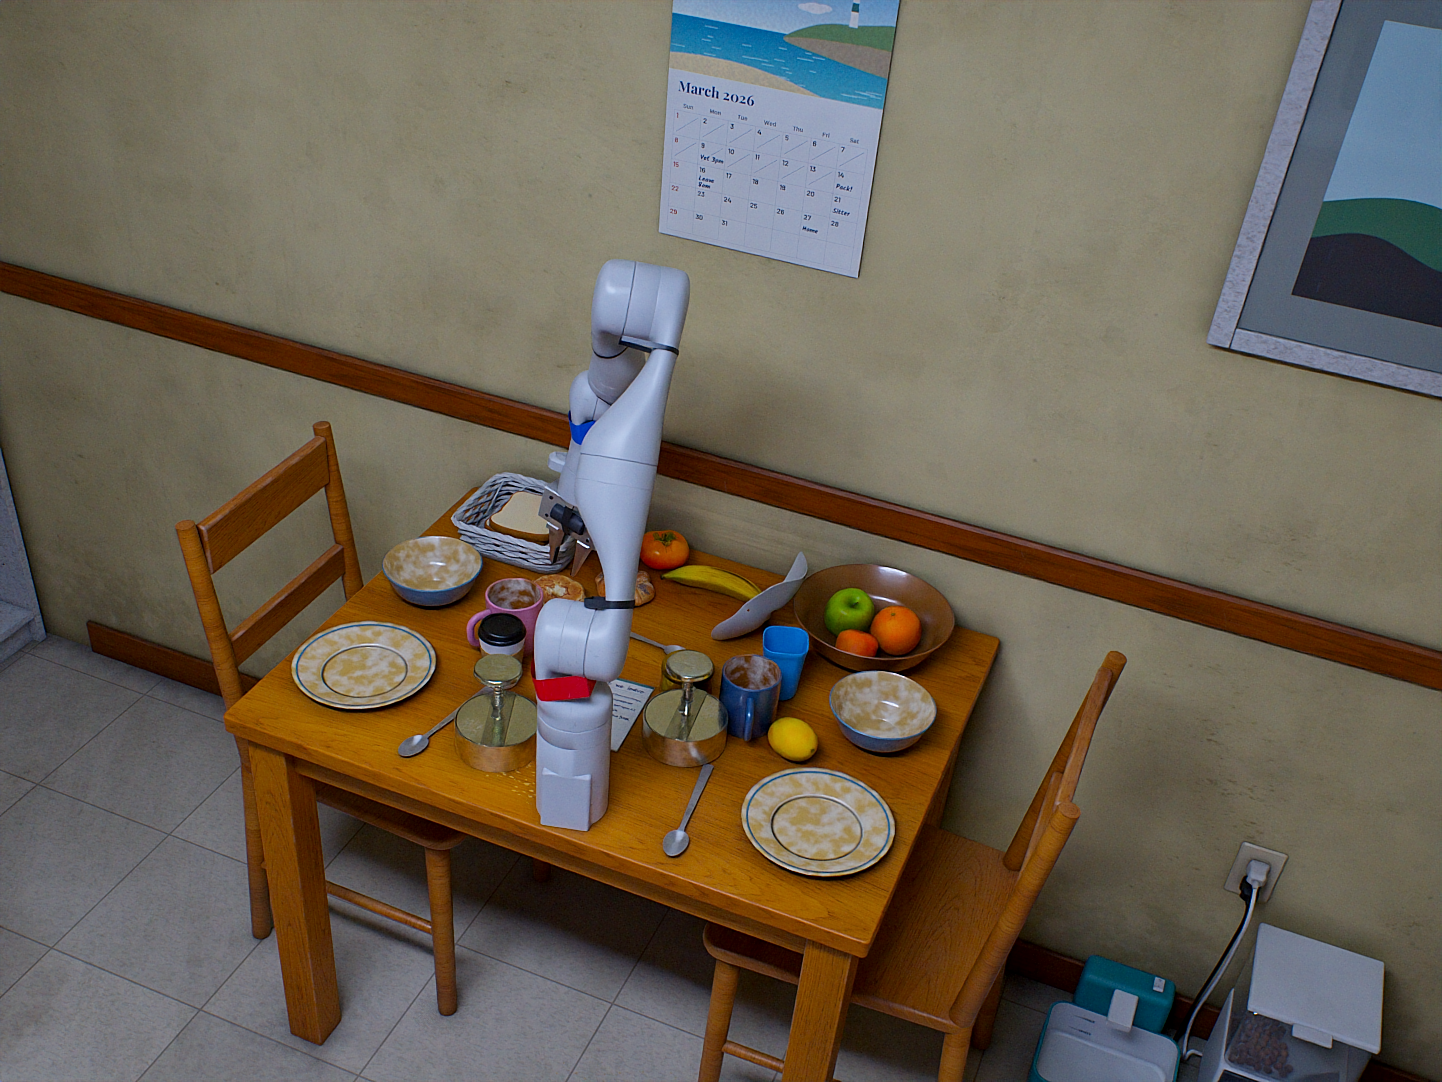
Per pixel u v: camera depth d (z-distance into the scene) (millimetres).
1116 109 1815
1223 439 1994
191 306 2566
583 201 2164
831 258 2059
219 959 2567
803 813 1943
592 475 1716
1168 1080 2460
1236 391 1951
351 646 2147
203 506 2834
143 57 2319
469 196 2233
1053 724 2358
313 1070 2402
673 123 2039
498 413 2418
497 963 2608
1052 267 1954
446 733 2021
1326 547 2022
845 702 2098
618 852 1866
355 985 2545
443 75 2138
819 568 2364
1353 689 2124
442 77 2140
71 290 2631
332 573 2456
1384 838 2241
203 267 2508
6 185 2575
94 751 2959
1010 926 1891
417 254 2327
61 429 2868
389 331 2432
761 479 2293
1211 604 2117
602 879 1962
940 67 1868
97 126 2428
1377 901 2308
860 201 1998
